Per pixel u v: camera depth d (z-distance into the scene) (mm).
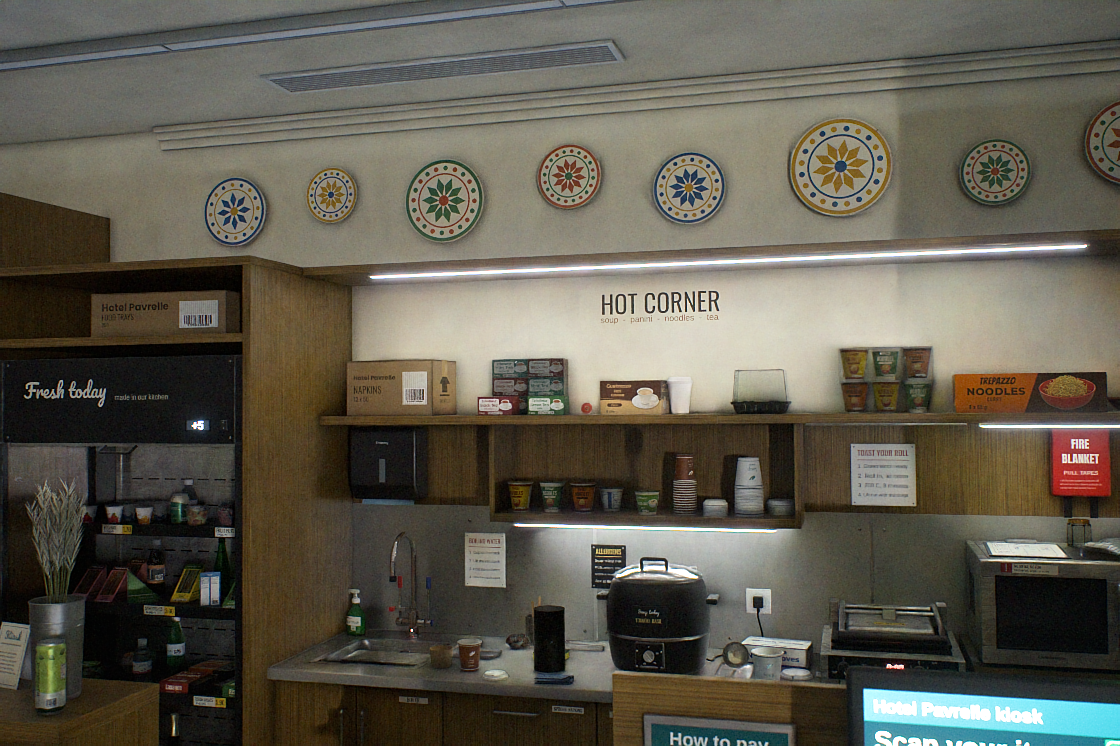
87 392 3635
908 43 3410
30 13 3075
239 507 3460
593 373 3879
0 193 3899
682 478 3606
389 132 4142
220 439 3490
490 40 3344
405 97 3966
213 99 3968
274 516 3566
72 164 4538
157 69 3604
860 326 3630
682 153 3797
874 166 3617
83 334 4183
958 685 1226
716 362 3759
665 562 3365
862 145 3630
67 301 4101
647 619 3282
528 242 3975
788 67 3648
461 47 3408
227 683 3759
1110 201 3443
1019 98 3527
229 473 4152
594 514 3645
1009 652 3051
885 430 3598
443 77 3688
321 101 4008
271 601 3538
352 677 3421
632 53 3483
